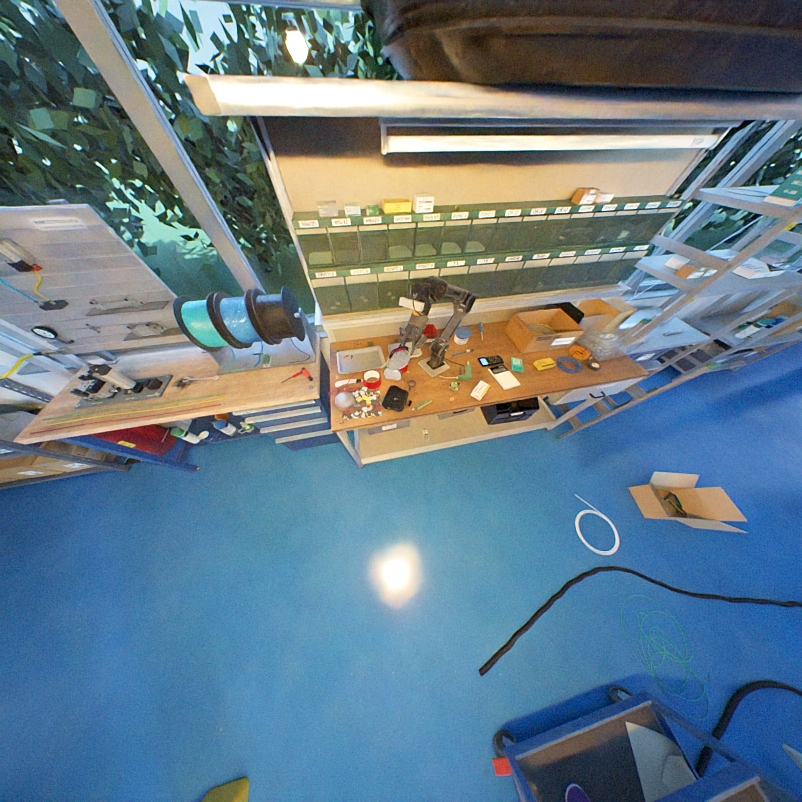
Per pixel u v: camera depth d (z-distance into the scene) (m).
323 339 1.458
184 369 1.186
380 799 0.904
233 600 1.267
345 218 0.748
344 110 0.396
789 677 1.108
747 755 0.972
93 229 0.753
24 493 1.611
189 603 1.258
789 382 2.338
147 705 1.042
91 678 1.090
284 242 3.284
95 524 1.494
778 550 1.432
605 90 0.440
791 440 1.919
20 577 1.323
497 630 1.201
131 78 0.612
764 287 1.167
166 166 0.756
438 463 1.771
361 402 1.059
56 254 0.788
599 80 0.375
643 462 1.788
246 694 1.064
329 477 1.697
